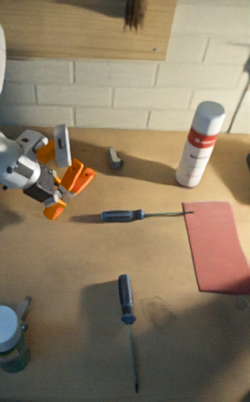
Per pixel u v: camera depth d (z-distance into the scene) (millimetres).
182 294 790
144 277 814
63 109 1071
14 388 675
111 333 738
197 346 723
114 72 968
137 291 793
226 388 677
